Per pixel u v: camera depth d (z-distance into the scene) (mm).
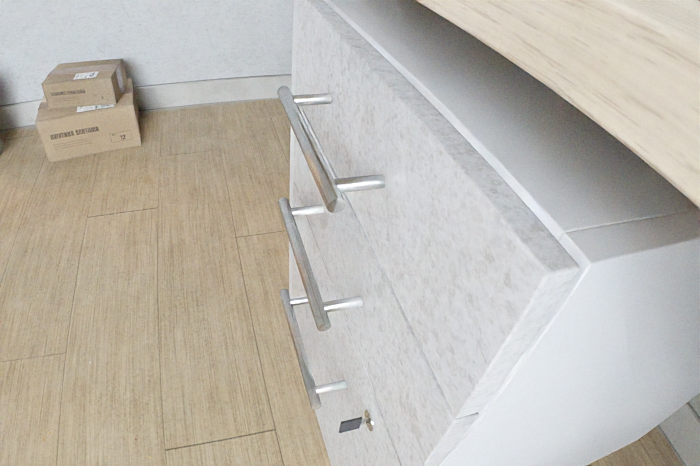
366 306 365
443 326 236
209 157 1314
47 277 920
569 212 173
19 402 701
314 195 491
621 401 363
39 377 743
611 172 202
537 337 187
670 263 177
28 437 658
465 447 281
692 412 692
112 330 841
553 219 169
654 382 361
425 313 256
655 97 71
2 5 1117
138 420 713
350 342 432
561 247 163
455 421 239
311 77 430
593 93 85
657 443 738
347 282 411
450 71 277
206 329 867
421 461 291
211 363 812
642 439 744
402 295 287
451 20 132
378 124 283
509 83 274
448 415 243
